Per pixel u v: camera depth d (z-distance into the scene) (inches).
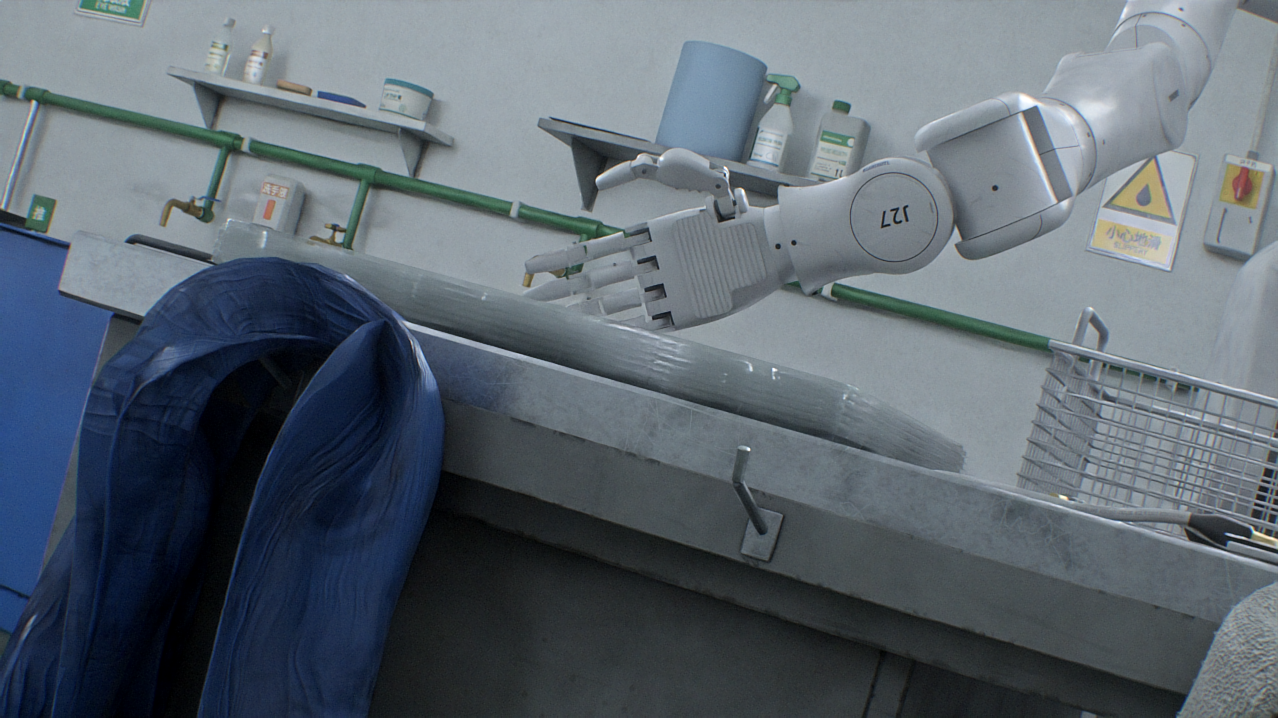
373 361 40.82
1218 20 68.41
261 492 39.15
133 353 40.09
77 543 39.26
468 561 44.31
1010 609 37.25
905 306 177.02
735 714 41.71
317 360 42.99
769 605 40.51
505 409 41.62
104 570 39.46
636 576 42.89
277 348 41.54
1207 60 67.30
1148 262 172.29
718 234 56.01
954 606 37.64
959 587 37.65
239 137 204.35
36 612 40.81
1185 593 36.28
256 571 40.03
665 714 42.24
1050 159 55.12
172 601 43.64
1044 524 37.40
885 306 177.79
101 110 211.09
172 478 40.49
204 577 45.42
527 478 41.06
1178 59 65.79
